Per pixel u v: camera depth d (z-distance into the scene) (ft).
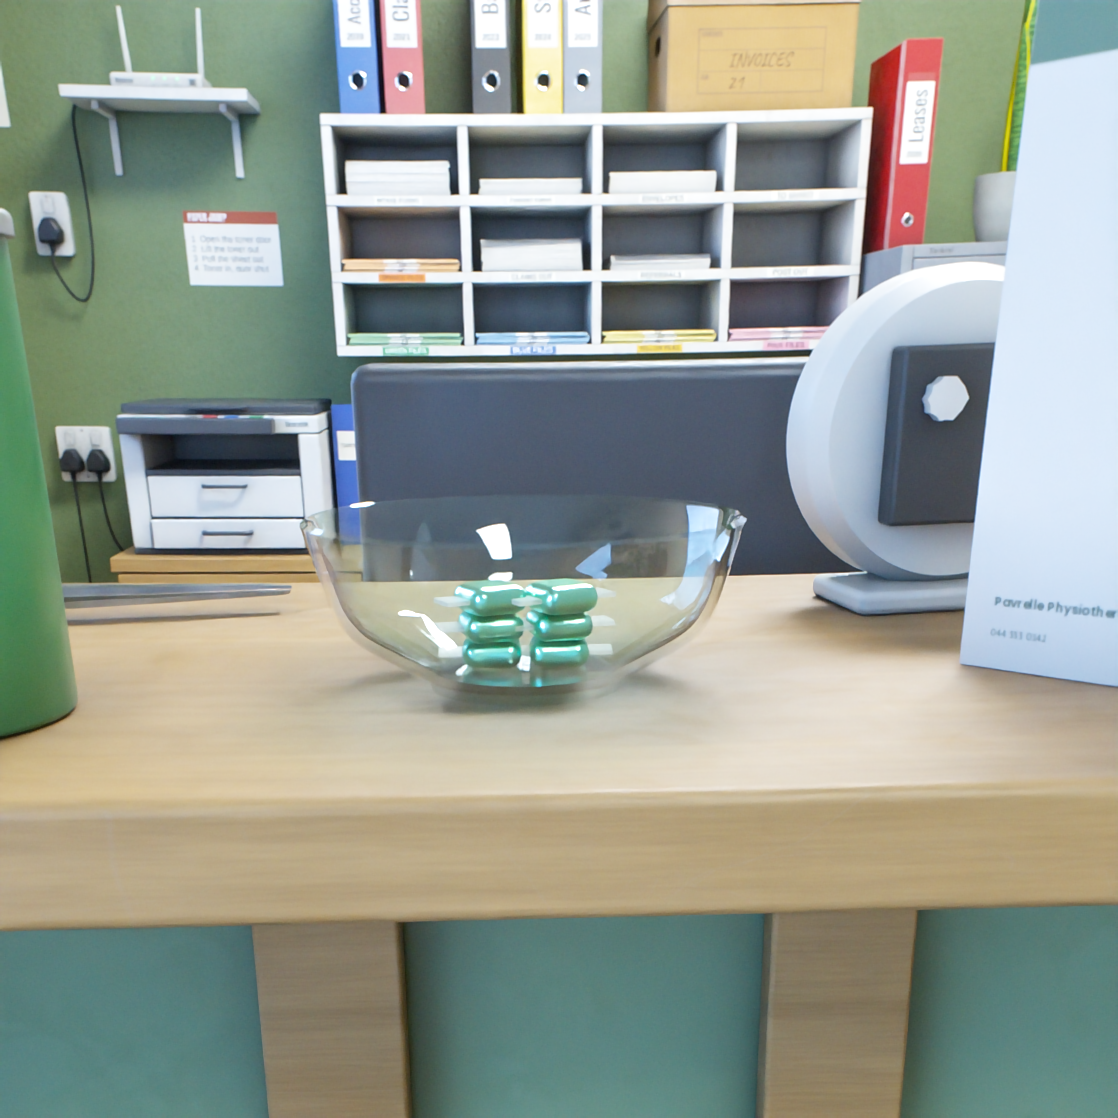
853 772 1.053
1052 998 1.560
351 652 1.492
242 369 11.461
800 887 1.043
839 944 1.470
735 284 11.339
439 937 1.507
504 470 2.155
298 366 11.466
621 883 1.037
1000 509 1.327
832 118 9.980
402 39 9.844
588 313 10.746
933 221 11.276
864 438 1.625
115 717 1.232
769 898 1.046
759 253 11.269
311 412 10.300
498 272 10.231
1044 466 1.288
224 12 10.629
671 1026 1.556
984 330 1.607
